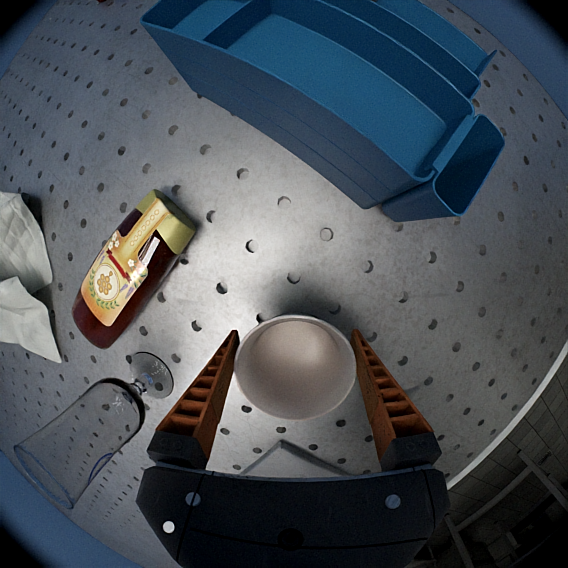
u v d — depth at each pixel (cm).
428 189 11.1
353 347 17.1
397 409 10.9
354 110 13.4
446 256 22.1
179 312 24.9
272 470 26.0
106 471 31.6
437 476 6.6
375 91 13.1
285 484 7.2
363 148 12.0
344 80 13.1
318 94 13.4
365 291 23.3
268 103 14.3
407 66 10.7
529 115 17.9
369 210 22.1
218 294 24.3
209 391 12.2
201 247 23.7
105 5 18.5
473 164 12.3
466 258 21.9
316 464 25.5
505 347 22.9
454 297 22.6
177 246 20.9
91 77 21.2
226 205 23.0
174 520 5.5
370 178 14.8
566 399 101.7
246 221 23.1
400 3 16.6
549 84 14.9
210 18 12.6
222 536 5.1
